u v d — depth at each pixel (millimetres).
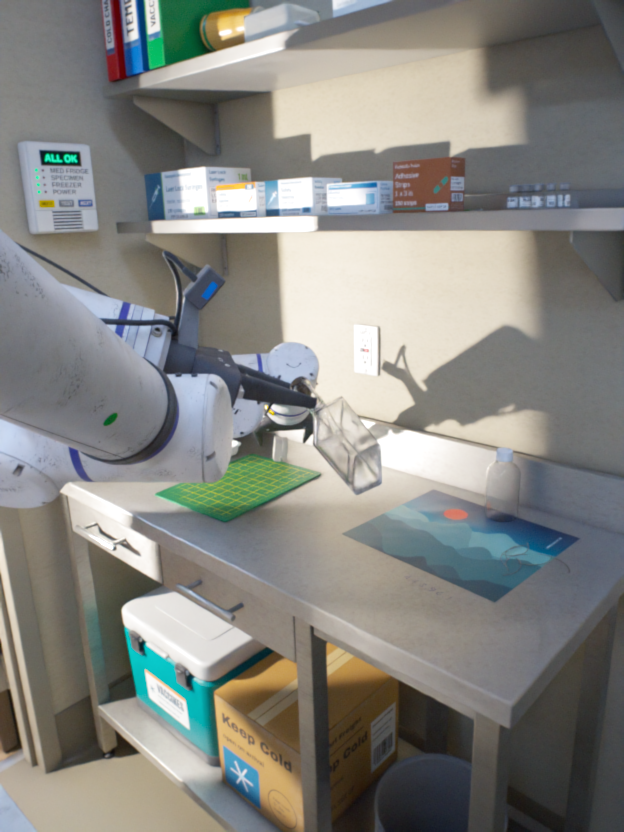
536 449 1276
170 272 1814
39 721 1733
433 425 1430
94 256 1641
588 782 1236
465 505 1299
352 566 1089
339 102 1406
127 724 1691
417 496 1349
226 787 1493
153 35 1344
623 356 1125
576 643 911
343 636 950
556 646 872
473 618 939
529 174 1164
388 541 1167
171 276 1818
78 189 1533
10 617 1665
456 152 1249
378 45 1129
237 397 680
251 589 1080
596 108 1064
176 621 1616
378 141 1362
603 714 1216
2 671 1795
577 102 1082
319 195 1266
